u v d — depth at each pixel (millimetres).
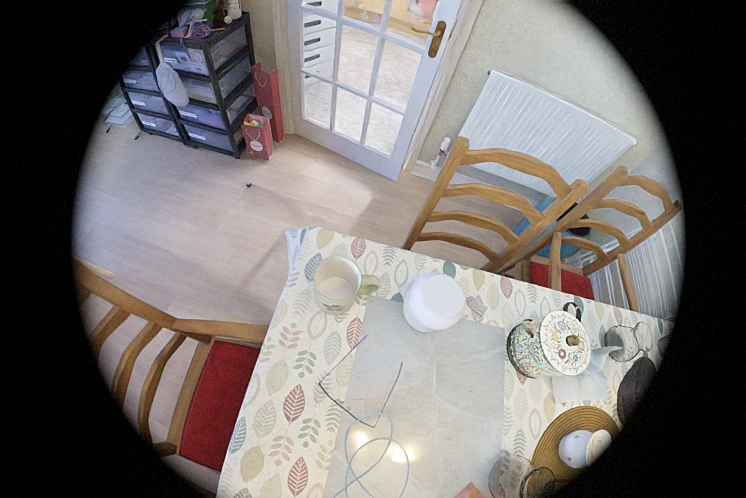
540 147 1453
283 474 448
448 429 538
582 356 531
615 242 1470
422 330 600
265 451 460
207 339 812
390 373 574
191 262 1354
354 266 559
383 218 1718
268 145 1704
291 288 622
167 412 1014
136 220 1395
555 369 520
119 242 1315
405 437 517
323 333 589
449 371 598
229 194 1592
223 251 1418
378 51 1224
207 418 688
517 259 1270
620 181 795
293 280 632
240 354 794
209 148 1643
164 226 1414
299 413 506
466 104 1444
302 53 1398
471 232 1797
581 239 1089
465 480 492
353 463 479
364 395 543
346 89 1467
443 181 743
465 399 574
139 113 1485
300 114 1757
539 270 1163
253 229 1513
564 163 1492
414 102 1361
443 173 722
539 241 1136
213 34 1059
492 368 618
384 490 463
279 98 1605
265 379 522
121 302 458
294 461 463
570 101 1201
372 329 612
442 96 1424
